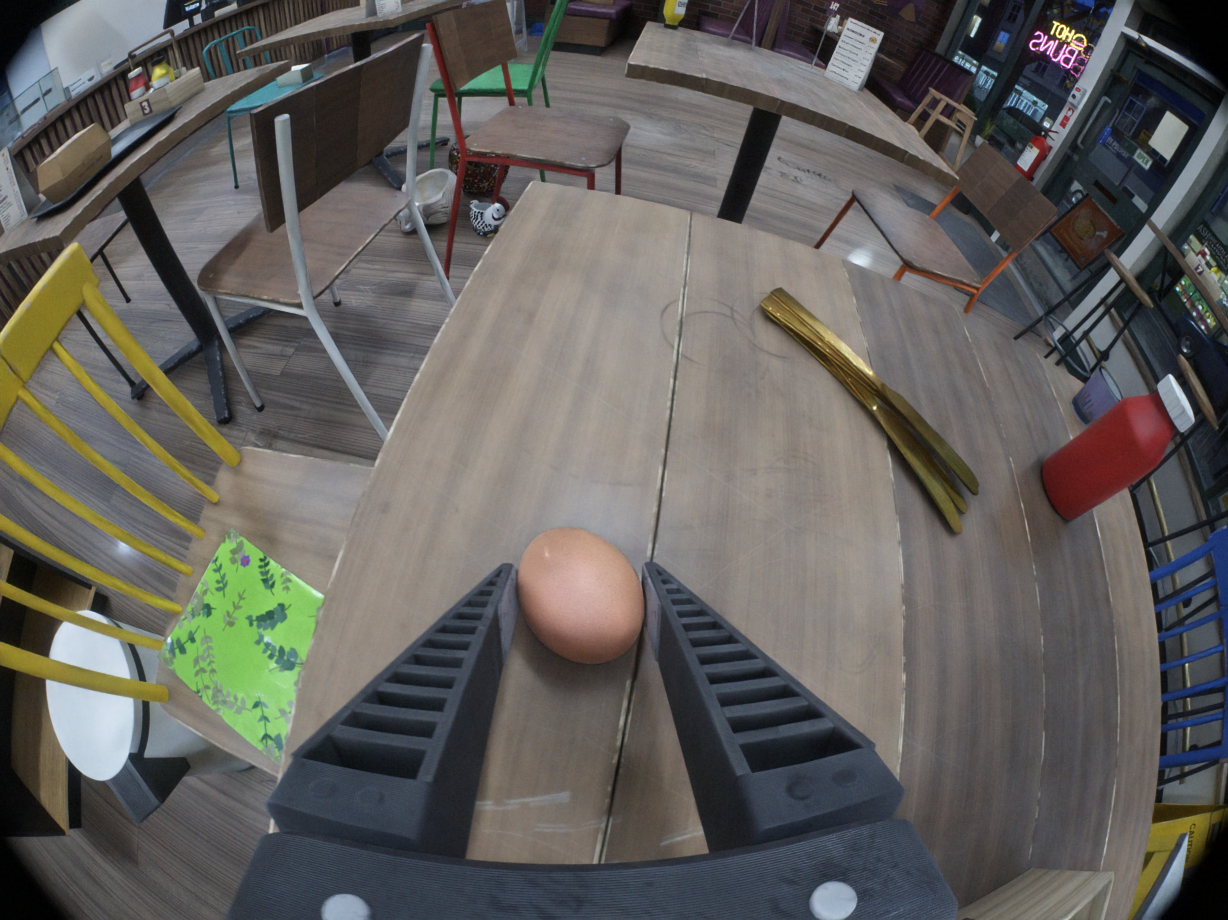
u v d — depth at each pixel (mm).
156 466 883
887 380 285
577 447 226
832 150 2506
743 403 254
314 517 479
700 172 1907
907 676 187
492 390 236
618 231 321
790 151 2303
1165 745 623
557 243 304
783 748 73
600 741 162
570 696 170
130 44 1029
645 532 209
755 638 191
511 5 2273
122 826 404
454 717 78
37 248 299
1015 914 83
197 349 1028
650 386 251
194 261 1282
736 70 704
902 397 262
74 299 221
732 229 346
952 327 340
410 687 87
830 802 54
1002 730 172
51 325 200
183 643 366
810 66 963
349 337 1170
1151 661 195
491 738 157
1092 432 219
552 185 346
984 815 146
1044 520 249
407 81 578
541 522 205
